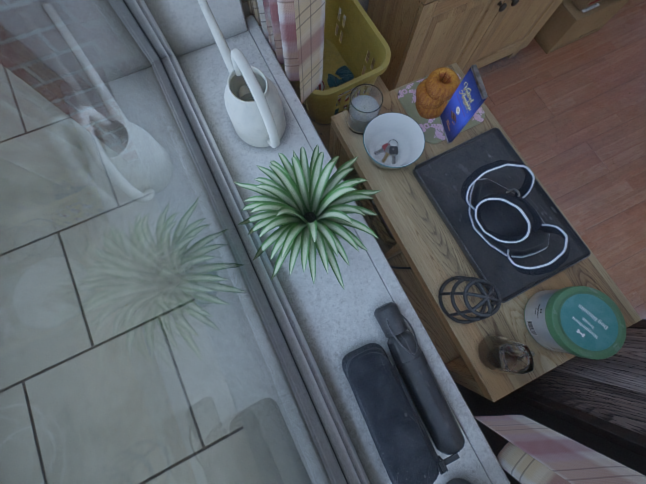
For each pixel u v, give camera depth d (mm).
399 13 1178
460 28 1258
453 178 745
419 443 454
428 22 1135
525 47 1758
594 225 1508
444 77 723
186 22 636
